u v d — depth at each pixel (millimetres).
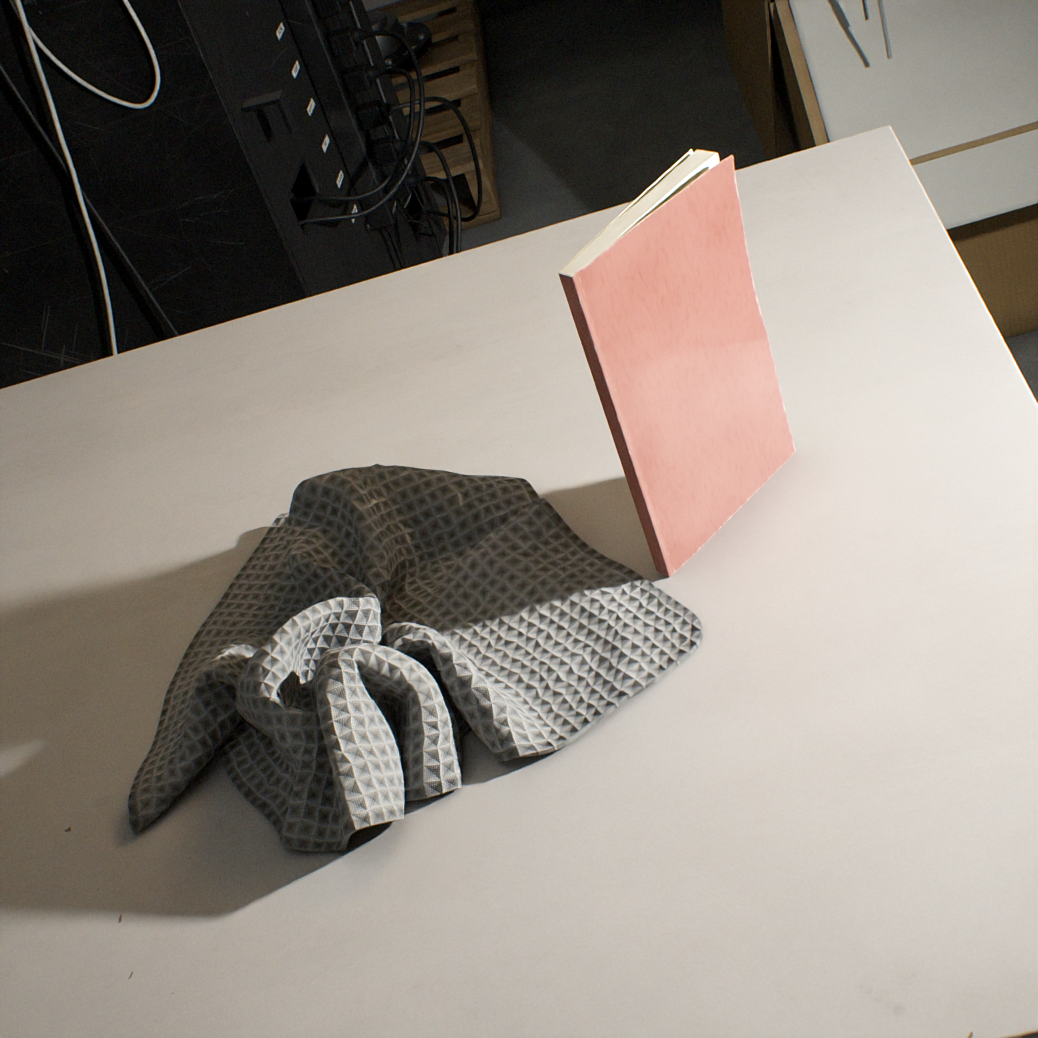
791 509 876
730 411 863
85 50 1987
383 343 1135
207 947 761
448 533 926
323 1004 717
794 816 720
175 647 942
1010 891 659
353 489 909
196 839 818
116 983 761
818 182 1128
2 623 1011
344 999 716
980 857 676
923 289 995
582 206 3136
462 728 818
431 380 1080
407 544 925
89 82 2012
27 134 2062
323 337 1166
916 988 639
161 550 1021
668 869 718
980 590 791
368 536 895
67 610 1001
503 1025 681
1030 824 681
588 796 764
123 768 875
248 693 807
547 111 3504
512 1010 686
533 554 892
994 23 2076
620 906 710
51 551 1057
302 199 2281
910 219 1059
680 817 738
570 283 763
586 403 1008
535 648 848
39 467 1143
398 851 772
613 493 932
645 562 878
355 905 755
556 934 709
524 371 1055
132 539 1040
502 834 761
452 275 1179
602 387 798
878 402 924
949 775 712
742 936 680
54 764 894
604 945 697
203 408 1139
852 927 668
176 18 1953
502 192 3278
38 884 826
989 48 2076
